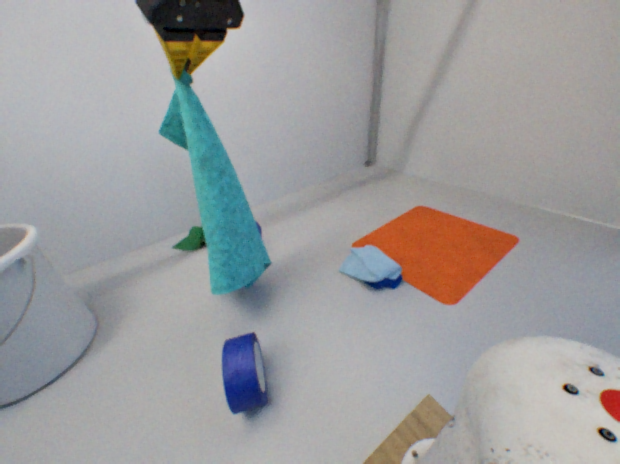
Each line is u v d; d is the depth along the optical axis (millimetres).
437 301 548
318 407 399
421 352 456
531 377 135
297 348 490
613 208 682
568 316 484
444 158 1022
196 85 766
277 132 986
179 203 899
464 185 996
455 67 863
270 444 366
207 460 359
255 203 1079
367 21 985
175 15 232
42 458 385
